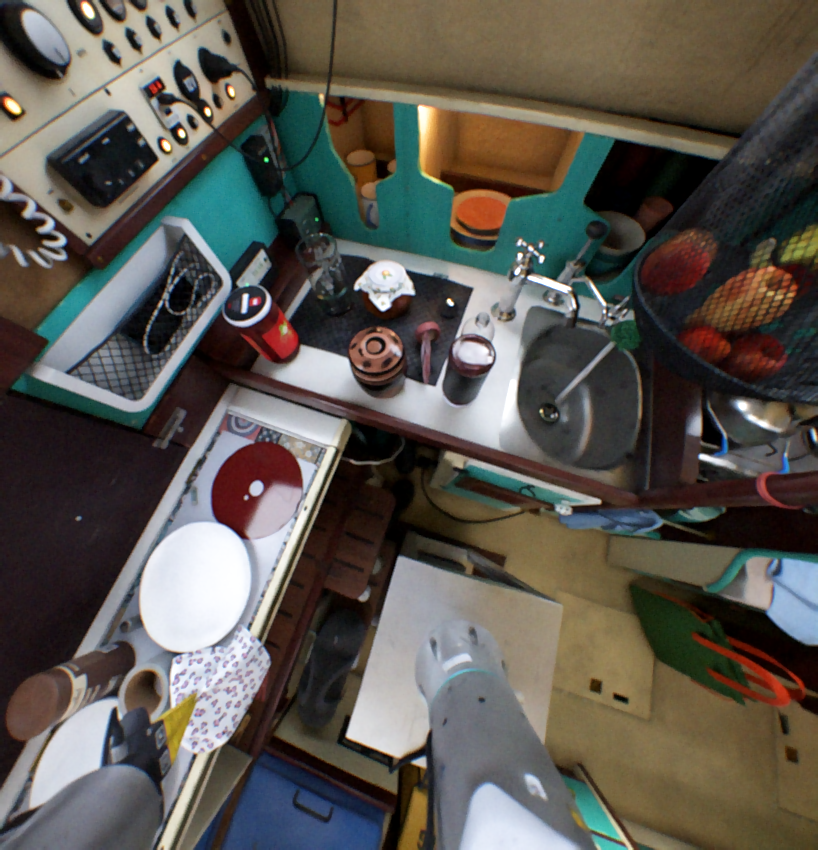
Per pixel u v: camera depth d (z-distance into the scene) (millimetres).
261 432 551
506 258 591
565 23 297
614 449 536
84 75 250
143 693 387
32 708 311
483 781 184
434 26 331
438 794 207
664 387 498
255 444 539
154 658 389
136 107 295
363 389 491
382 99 403
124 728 238
